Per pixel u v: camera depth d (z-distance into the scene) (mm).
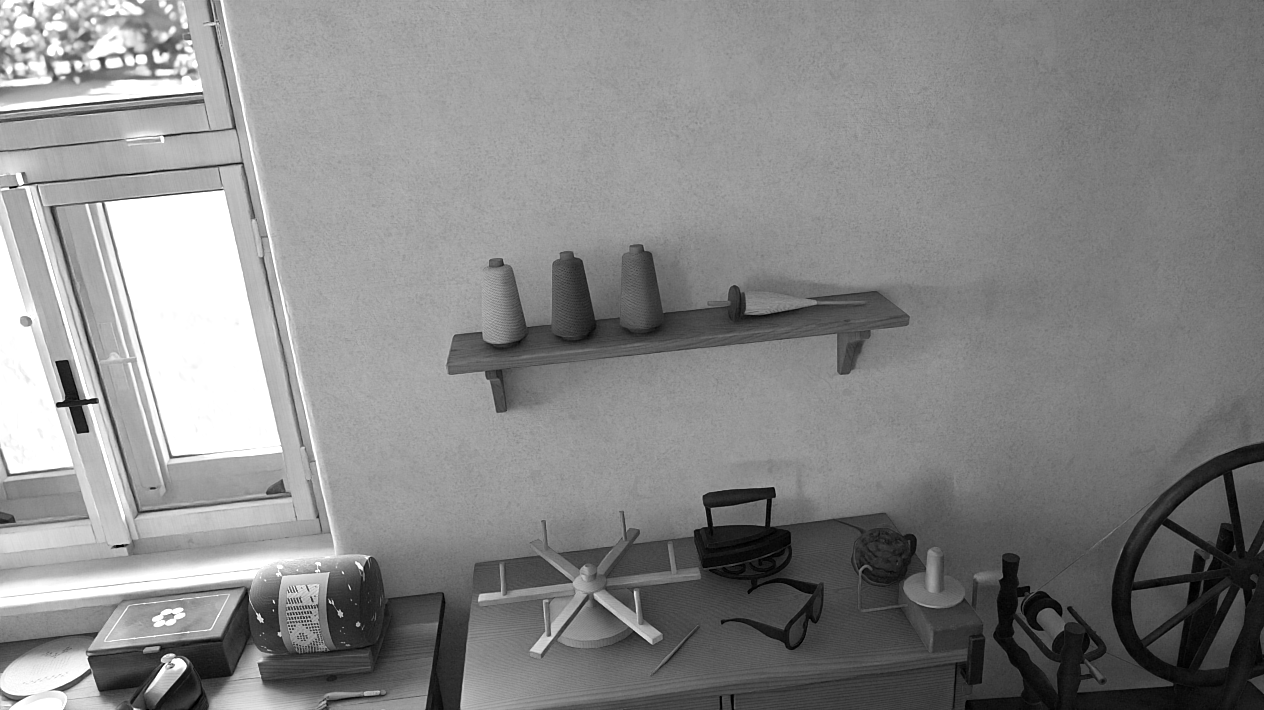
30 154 1584
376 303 1629
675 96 1567
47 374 1702
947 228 1698
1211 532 1998
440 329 1658
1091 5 1591
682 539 1841
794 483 1841
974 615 1464
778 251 1678
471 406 1713
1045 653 1645
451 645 1880
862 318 1572
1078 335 1801
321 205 1563
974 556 1948
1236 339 1844
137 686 1611
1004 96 1628
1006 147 1659
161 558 1834
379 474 1738
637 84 1554
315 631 1571
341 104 1513
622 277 1566
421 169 1562
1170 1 1603
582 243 1634
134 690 1605
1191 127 1685
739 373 1749
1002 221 1706
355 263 1602
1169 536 1989
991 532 1933
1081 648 1586
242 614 1709
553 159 1580
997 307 1762
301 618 1568
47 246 1626
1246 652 1700
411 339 1658
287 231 1571
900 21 1566
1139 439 1897
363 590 1596
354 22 1474
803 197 1650
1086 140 1671
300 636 1575
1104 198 1712
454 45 1502
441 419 1715
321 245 1585
